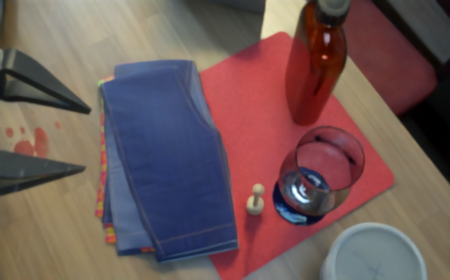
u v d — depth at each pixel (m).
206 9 0.668
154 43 0.649
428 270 0.539
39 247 0.552
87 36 0.654
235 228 0.526
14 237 0.556
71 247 0.552
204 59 0.639
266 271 0.540
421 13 1.005
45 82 0.351
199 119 0.574
